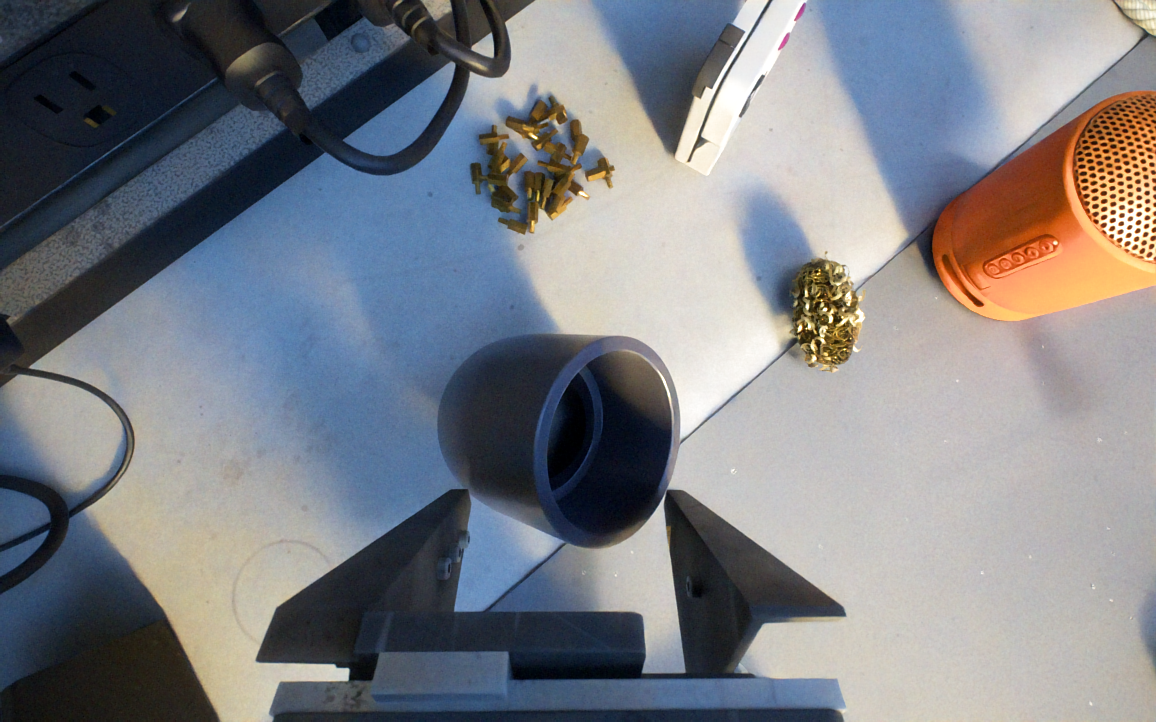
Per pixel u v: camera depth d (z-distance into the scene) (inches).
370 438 10.94
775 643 10.42
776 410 11.03
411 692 3.57
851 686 10.33
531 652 3.79
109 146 7.73
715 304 11.41
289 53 7.08
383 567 4.92
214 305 11.28
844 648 10.42
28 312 9.98
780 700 3.77
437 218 11.59
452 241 11.53
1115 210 7.98
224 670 10.30
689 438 10.94
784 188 11.78
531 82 12.06
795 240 11.62
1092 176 8.08
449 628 3.87
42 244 10.11
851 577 10.60
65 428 10.89
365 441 10.93
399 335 11.23
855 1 12.43
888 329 11.30
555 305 11.36
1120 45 12.36
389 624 3.89
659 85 12.08
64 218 16.03
